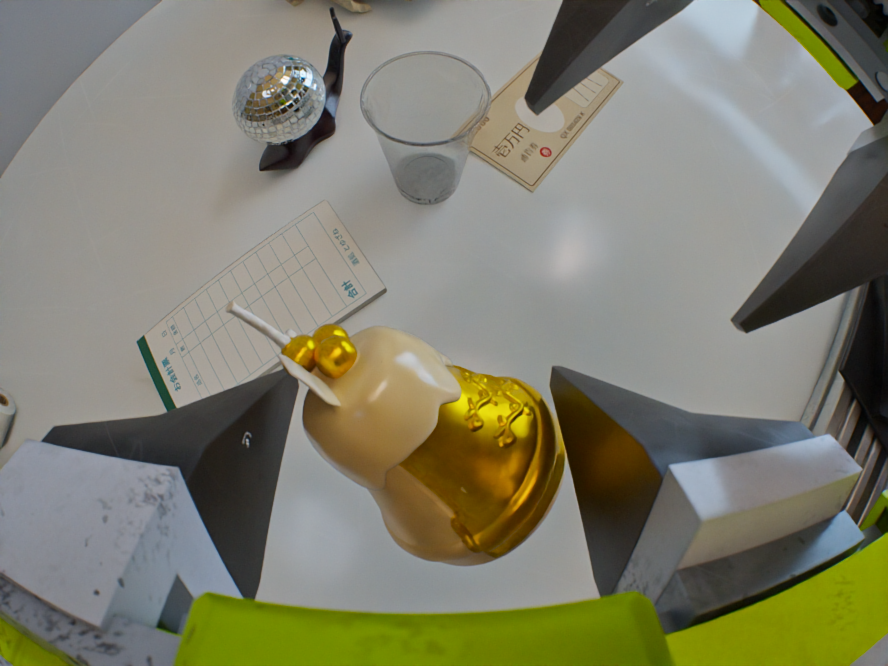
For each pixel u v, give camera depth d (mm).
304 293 290
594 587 272
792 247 69
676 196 324
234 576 63
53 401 274
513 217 314
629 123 335
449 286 304
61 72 304
